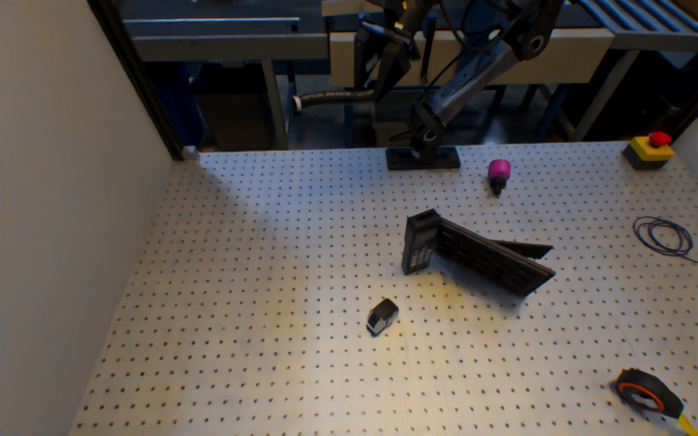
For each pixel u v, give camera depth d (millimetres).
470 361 619
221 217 816
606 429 555
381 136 1991
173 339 645
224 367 614
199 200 848
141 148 783
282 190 866
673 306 679
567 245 765
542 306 680
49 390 522
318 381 605
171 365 617
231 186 875
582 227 794
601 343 636
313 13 1479
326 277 720
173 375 607
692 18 1503
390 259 745
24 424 480
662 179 883
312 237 781
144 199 788
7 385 458
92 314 616
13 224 474
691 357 621
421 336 646
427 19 1292
